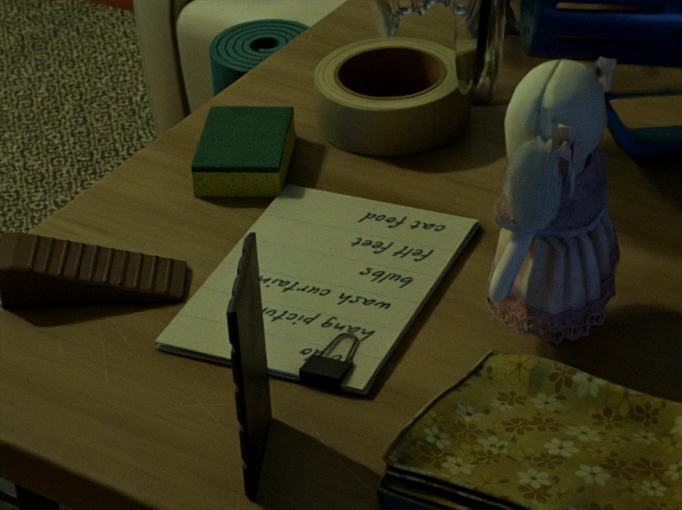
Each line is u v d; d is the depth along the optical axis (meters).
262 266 1.119
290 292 1.095
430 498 0.900
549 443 0.923
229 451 0.987
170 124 2.276
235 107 1.247
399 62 1.282
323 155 1.234
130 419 1.015
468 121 1.251
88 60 2.963
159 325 1.086
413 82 1.287
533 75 0.971
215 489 0.962
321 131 1.253
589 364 1.028
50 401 1.033
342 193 1.193
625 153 1.210
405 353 1.048
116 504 0.974
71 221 1.186
